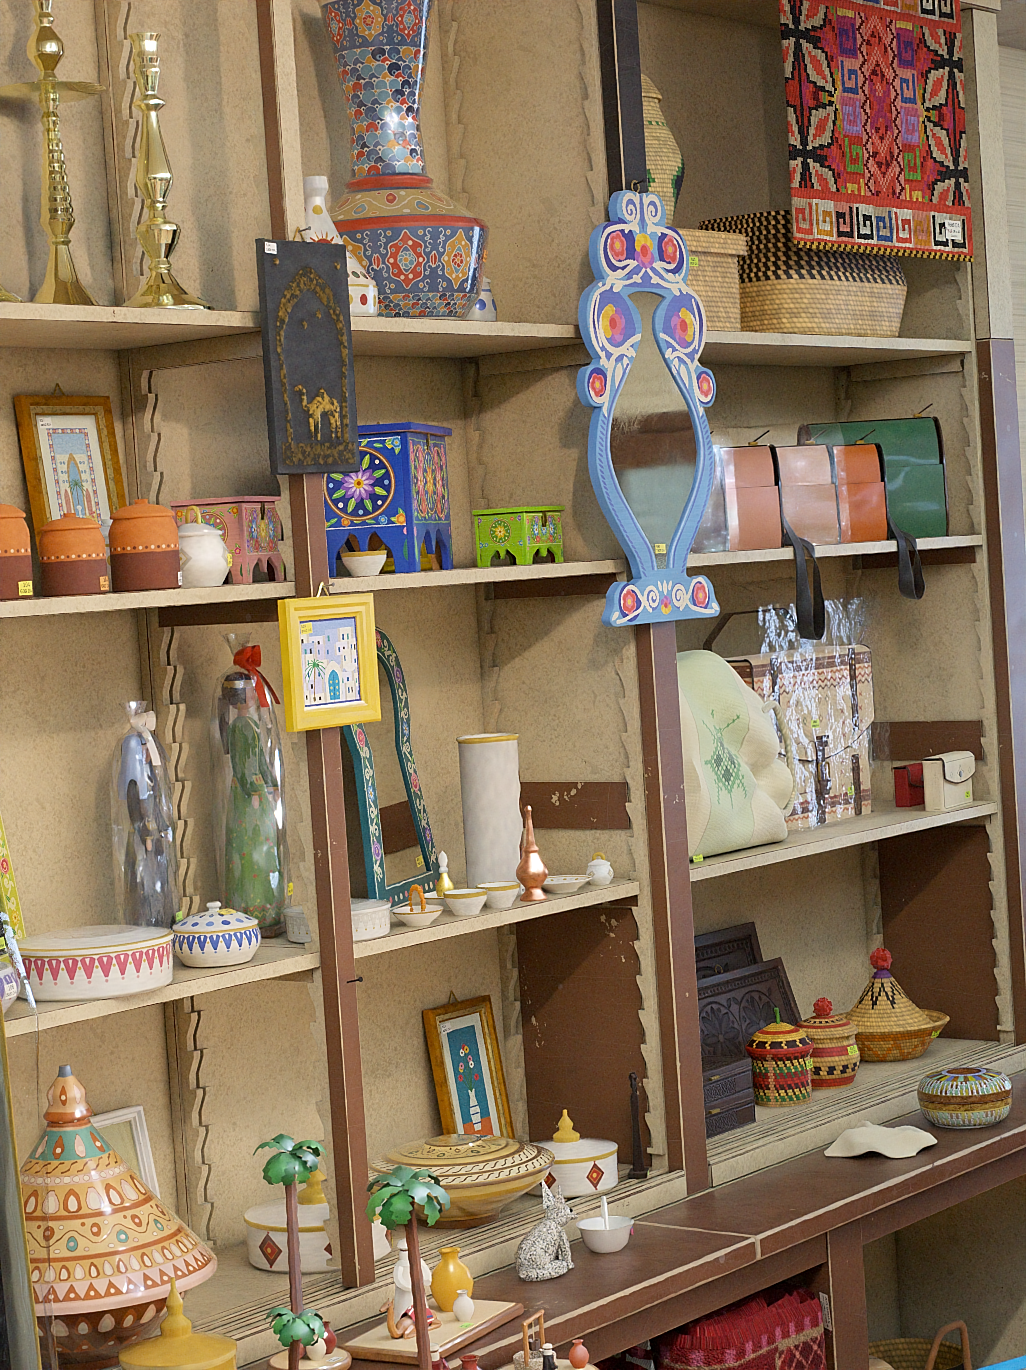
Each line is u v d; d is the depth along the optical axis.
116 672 3.628
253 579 3.830
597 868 4.014
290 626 3.414
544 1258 3.661
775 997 4.701
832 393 4.996
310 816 3.501
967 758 4.823
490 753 3.912
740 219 4.492
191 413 3.745
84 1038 3.571
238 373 3.816
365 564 3.616
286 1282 3.561
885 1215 4.130
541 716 4.157
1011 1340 4.970
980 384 4.835
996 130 4.849
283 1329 2.948
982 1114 4.383
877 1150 4.222
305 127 3.932
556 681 4.135
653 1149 4.074
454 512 4.168
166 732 3.650
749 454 4.354
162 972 3.270
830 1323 3.973
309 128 3.939
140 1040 3.647
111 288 3.636
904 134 4.570
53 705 3.543
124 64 3.616
